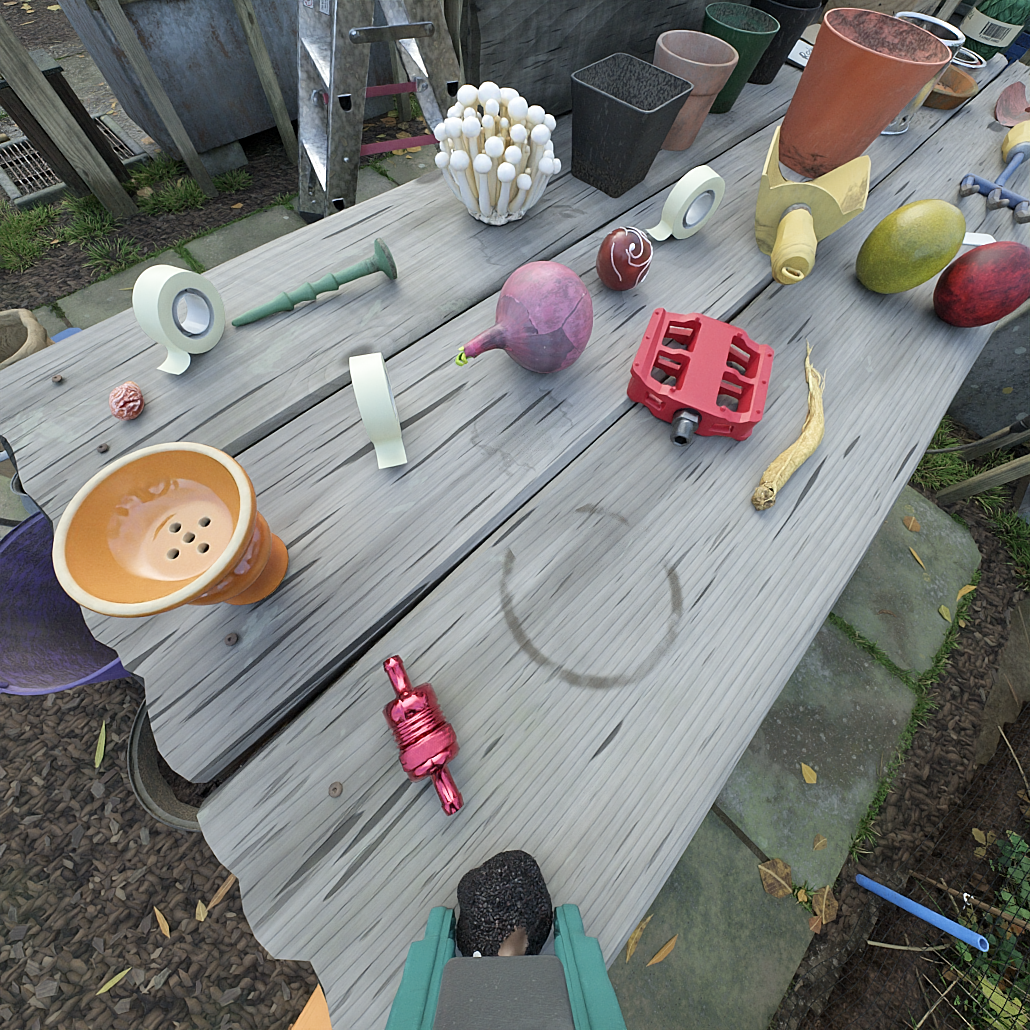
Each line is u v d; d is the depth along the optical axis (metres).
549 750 0.207
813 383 0.320
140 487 0.181
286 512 0.251
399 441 0.265
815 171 0.454
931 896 0.797
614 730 0.213
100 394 0.277
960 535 1.218
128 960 0.722
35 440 0.260
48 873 0.763
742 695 0.225
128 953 0.726
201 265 1.469
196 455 0.180
